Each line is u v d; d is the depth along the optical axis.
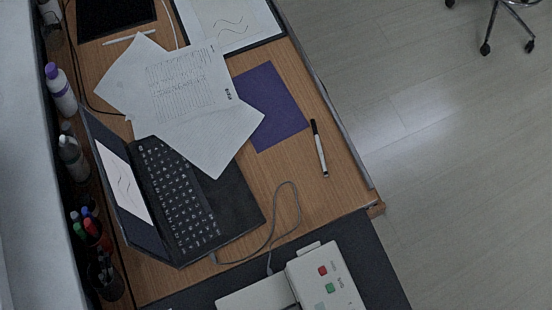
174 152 1.271
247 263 1.101
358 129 2.204
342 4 2.517
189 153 1.268
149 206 1.181
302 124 1.317
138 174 1.231
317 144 1.282
